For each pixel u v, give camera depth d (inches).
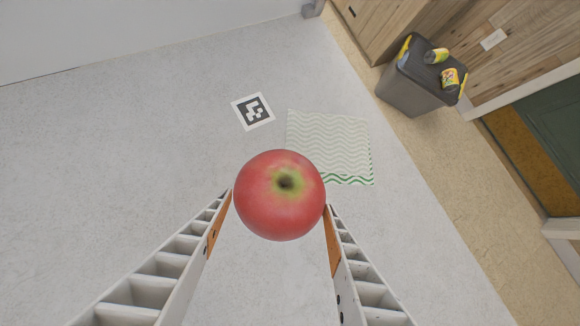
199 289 16.76
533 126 58.57
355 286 3.97
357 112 24.36
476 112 63.17
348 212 21.02
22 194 15.96
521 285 55.77
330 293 18.73
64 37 16.62
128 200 17.31
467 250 22.74
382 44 57.09
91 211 16.59
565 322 55.69
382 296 4.06
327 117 23.03
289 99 22.92
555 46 46.44
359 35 61.96
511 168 65.53
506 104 60.36
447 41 62.55
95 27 17.04
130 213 17.11
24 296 14.54
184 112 20.15
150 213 17.40
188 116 20.13
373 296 4.07
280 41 24.66
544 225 62.26
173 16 19.28
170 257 3.85
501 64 54.82
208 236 4.48
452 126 65.14
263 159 5.89
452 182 59.67
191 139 19.63
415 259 21.23
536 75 50.52
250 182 5.58
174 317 3.34
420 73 51.39
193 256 3.91
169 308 3.08
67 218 16.16
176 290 3.29
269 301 17.57
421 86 50.87
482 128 67.34
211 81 21.55
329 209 6.14
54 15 15.13
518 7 48.60
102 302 2.98
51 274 15.13
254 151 20.60
